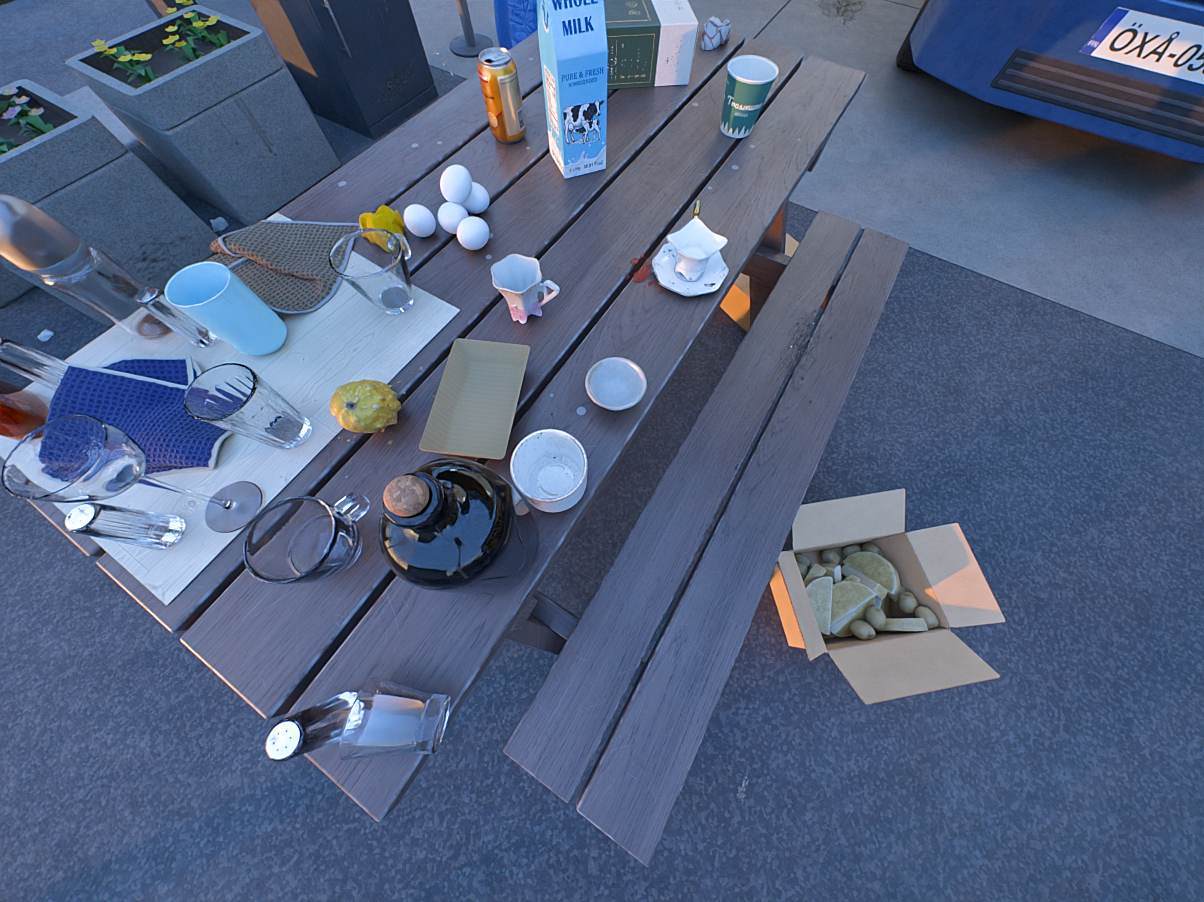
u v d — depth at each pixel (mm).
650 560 708
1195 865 875
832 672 1018
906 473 1243
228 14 2393
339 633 398
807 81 824
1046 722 980
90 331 1424
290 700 381
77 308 1340
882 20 2469
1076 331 1483
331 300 566
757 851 875
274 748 291
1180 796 924
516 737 600
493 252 611
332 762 353
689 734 604
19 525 1142
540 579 431
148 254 1420
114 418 462
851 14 2497
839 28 2420
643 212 653
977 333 1473
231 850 864
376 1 1643
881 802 912
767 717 976
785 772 932
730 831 888
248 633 393
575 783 578
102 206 1277
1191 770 944
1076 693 1006
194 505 443
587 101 594
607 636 658
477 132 743
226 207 1596
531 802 904
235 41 1367
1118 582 1117
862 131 1985
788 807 906
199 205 1702
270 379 511
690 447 799
